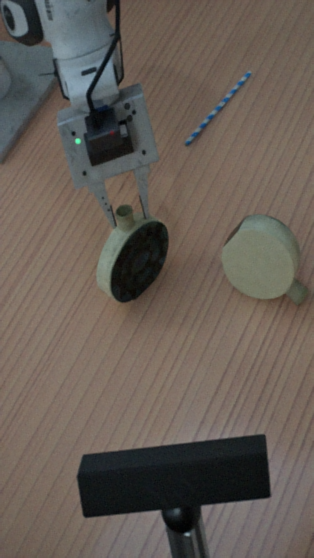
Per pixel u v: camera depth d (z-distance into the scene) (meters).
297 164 1.606
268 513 1.204
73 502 1.263
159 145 1.698
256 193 1.578
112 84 1.273
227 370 1.358
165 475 0.631
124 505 0.639
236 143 1.666
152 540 1.208
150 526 1.221
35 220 1.628
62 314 1.480
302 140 1.642
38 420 1.358
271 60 1.801
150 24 1.946
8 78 1.861
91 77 1.282
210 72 1.809
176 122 1.730
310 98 1.710
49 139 1.762
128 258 1.427
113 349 1.418
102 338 1.435
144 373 1.380
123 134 1.342
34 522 1.253
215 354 1.380
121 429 1.325
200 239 1.532
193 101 1.761
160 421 1.322
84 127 1.352
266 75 1.774
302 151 1.624
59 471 1.298
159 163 1.667
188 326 1.422
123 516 1.237
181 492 0.633
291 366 1.343
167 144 1.696
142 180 1.408
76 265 1.542
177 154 1.674
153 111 1.762
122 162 1.374
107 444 1.313
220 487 0.630
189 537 0.664
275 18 1.886
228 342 1.390
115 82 1.274
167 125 1.729
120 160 1.373
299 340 1.370
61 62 1.315
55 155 1.729
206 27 1.906
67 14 1.279
